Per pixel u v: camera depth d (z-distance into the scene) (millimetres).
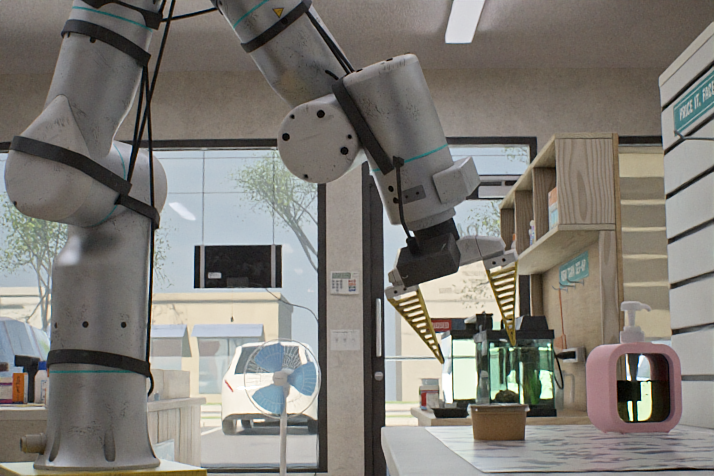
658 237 6513
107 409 1410
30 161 1394
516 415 1415
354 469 6309
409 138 1348
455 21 5513
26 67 6459
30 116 6556
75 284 1427
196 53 6234
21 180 1397
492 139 6552
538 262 4519
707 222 1749
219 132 6544
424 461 1088
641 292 6471
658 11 5577
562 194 3564
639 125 6550
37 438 1422
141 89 1436
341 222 6480
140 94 1437
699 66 1736
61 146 1375
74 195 1378
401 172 1356
